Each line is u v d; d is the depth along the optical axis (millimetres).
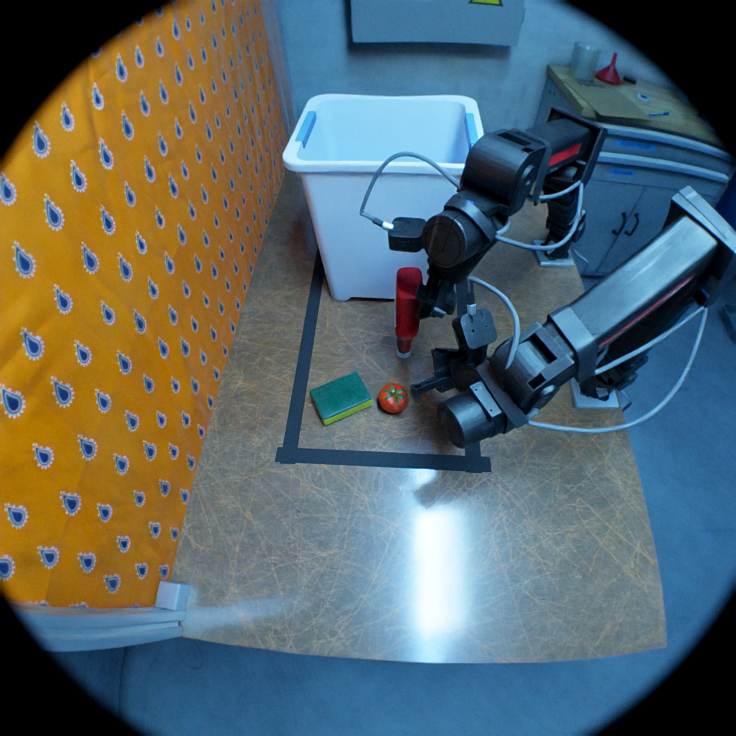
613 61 1243
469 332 470
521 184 386
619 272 350
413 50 1395
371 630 526
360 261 737
